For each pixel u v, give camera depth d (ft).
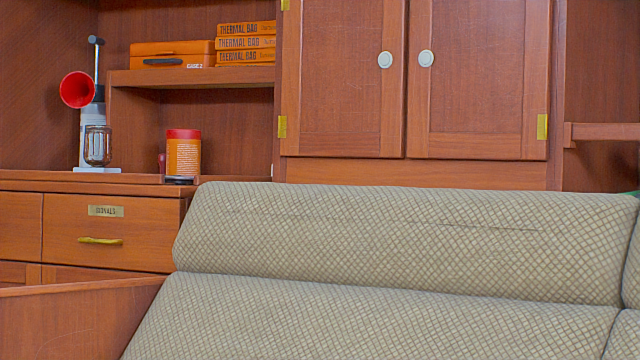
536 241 6.727
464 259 6.935
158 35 10.866
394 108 8.489
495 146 8.067
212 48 9.994
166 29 10.816
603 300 6.534
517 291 6.792
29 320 7.312
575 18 7.959
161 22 10.848
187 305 7.813
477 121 8.158
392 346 6.873
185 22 10.697
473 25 8.179
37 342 7.362
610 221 6.623
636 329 6.314
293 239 7.588
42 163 10.800
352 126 8.696
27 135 10.665
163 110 10.828
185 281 8.013
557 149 7.889
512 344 6.544
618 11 8.459
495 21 8.091
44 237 9.196
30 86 10.678
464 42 8.215
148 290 8.068
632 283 6.406
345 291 7.377
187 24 10.685
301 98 8.938
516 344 6.534
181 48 10.080
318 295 7.423
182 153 10.191
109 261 8.833
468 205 7.075
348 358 6.946
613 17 8.400
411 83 8.416
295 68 8.949
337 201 7.563
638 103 8.754
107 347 7.800
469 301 6.928
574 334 6.445
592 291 6.541
